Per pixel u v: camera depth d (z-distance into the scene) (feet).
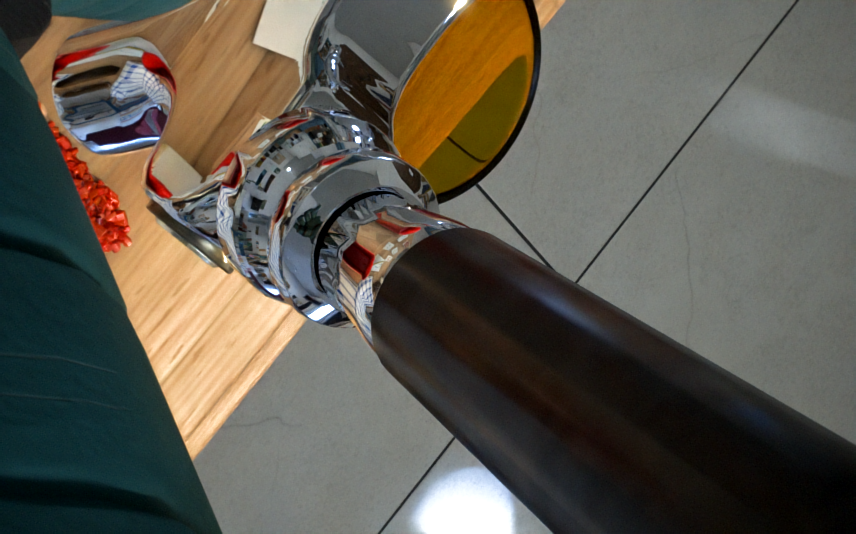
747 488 0.600
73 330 0.184
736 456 0.612
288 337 2.321
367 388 5.504
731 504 0.599
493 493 5.877
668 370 0.658
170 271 2.110
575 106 5.632
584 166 5.714
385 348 0.759
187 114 0.902
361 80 0.885
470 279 0.732
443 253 0.751
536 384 0.679
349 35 0.882
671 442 0.628
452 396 0.716
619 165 5.787
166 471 0.179
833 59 6.152
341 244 0.797
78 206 0.205
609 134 5.732
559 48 5.541
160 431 0.184
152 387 0.191
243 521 5.397
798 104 6.123
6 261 0.185
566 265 5.782
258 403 5.314
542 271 0.734
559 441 0.661
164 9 0.368
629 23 5.656
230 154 0.864
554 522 0.670
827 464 0.600
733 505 0.599
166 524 0.173
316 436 5.453
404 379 0.754
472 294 0.725
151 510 0.176
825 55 6.128
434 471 5.725
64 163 0.215
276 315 2.202
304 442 5.436
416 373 0.739
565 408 0.664
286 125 0.838
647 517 0.621
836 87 6.194
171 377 2.148
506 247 0.757
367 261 0.776
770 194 6.166
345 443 5.516
